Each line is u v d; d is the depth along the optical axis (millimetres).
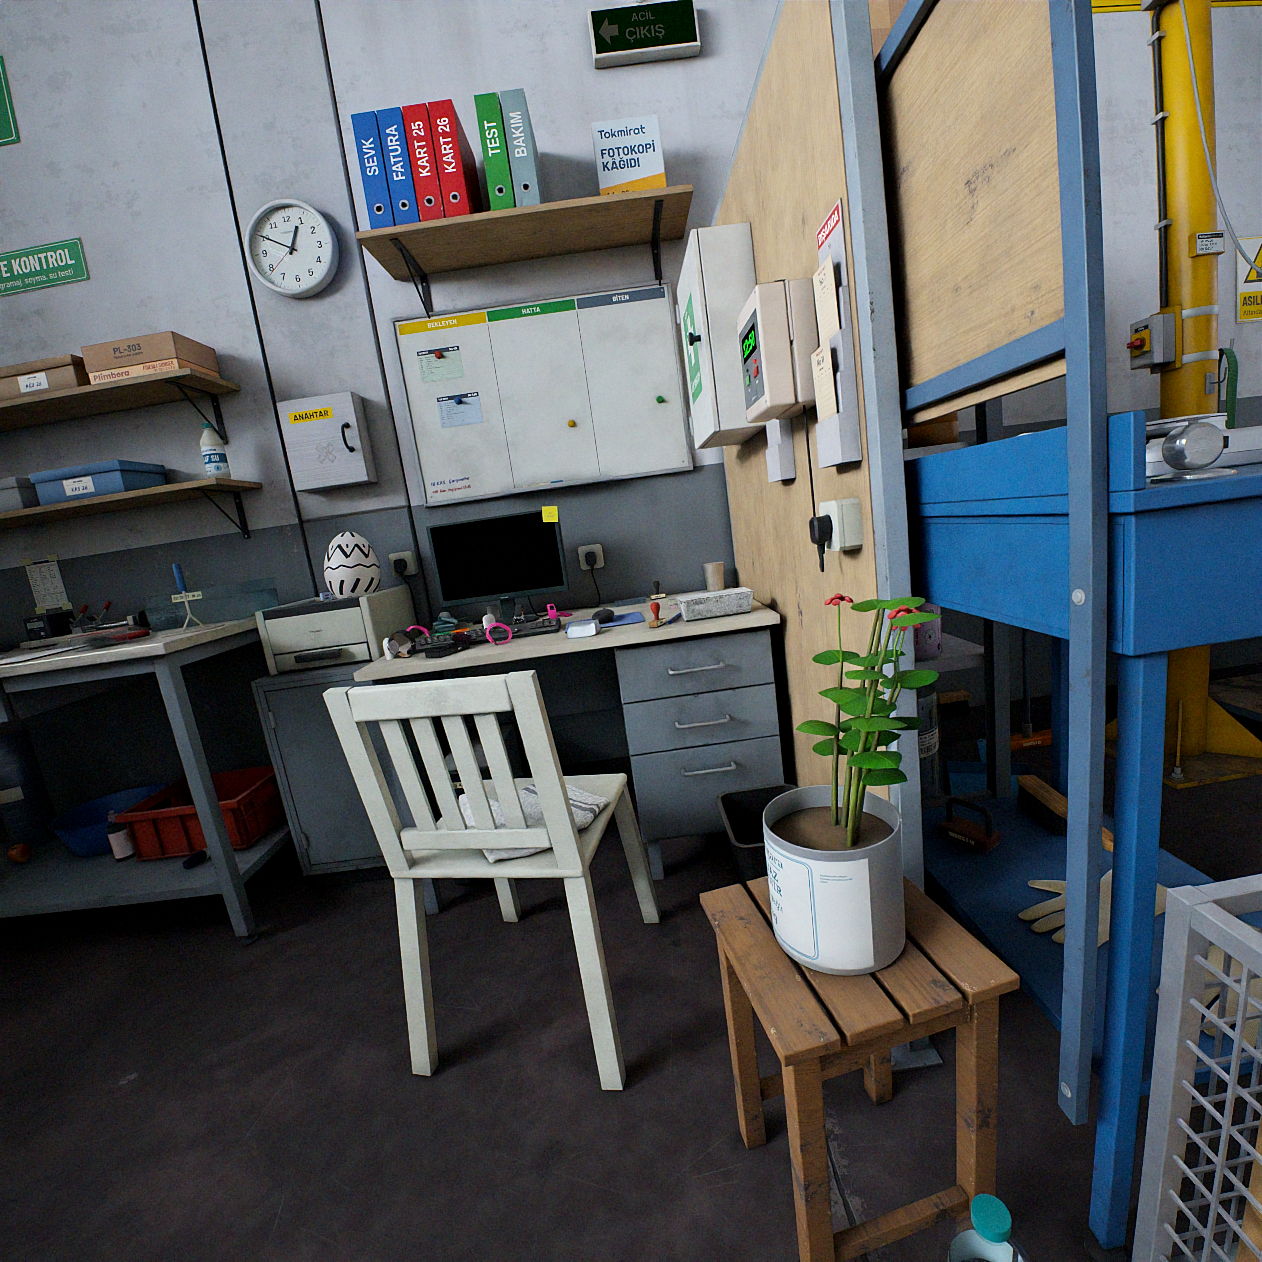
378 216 1665
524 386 2021
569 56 1855
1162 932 874
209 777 1577
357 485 2080
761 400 1074
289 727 1775
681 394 2036
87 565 2101
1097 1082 947
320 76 1843
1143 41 1882
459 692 945
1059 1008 778
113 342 1761
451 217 1665
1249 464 778
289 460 1975
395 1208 907
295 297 1957
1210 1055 677
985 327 678
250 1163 1004
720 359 1379
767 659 1560
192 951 1635
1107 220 1985
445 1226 874
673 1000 1261
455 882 1787
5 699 1502
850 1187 856
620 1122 1007
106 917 1861
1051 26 489
